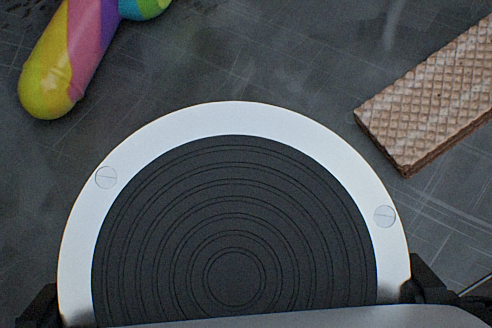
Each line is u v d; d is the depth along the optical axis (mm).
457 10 389
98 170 233
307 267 230
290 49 398
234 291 229
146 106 400
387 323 170
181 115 232
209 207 231
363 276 230
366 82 384
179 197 231
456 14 388
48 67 384
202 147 232
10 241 386
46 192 392
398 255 230
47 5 435
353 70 387
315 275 230
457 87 363
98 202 231
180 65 406
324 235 230
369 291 229
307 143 232
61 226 384
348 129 376
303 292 229
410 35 389
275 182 231
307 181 231
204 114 232
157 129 232
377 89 381
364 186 231
